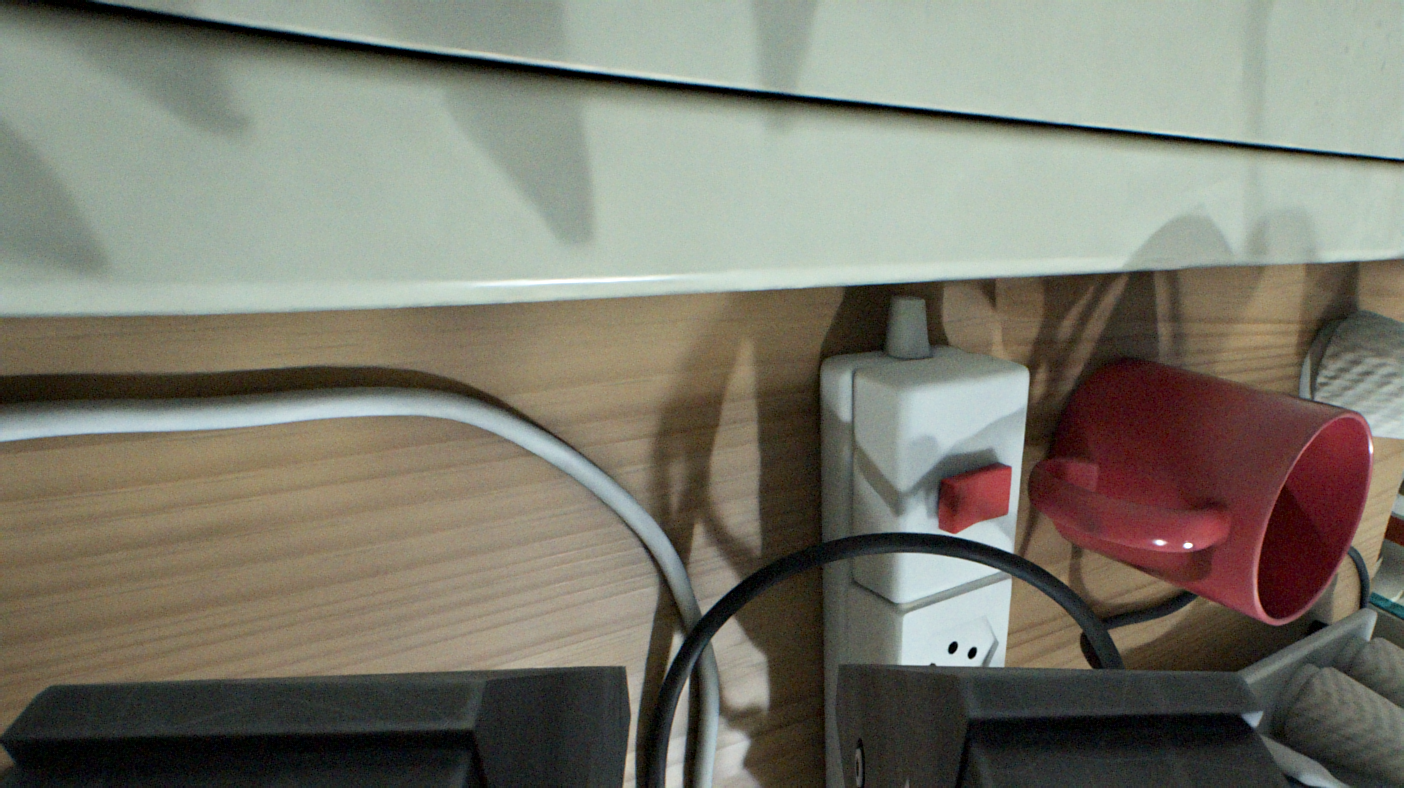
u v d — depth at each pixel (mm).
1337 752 544
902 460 266
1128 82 270
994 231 257
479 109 165
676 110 188
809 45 201
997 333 328
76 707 59
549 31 167
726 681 305
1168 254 313
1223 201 322
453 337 211
